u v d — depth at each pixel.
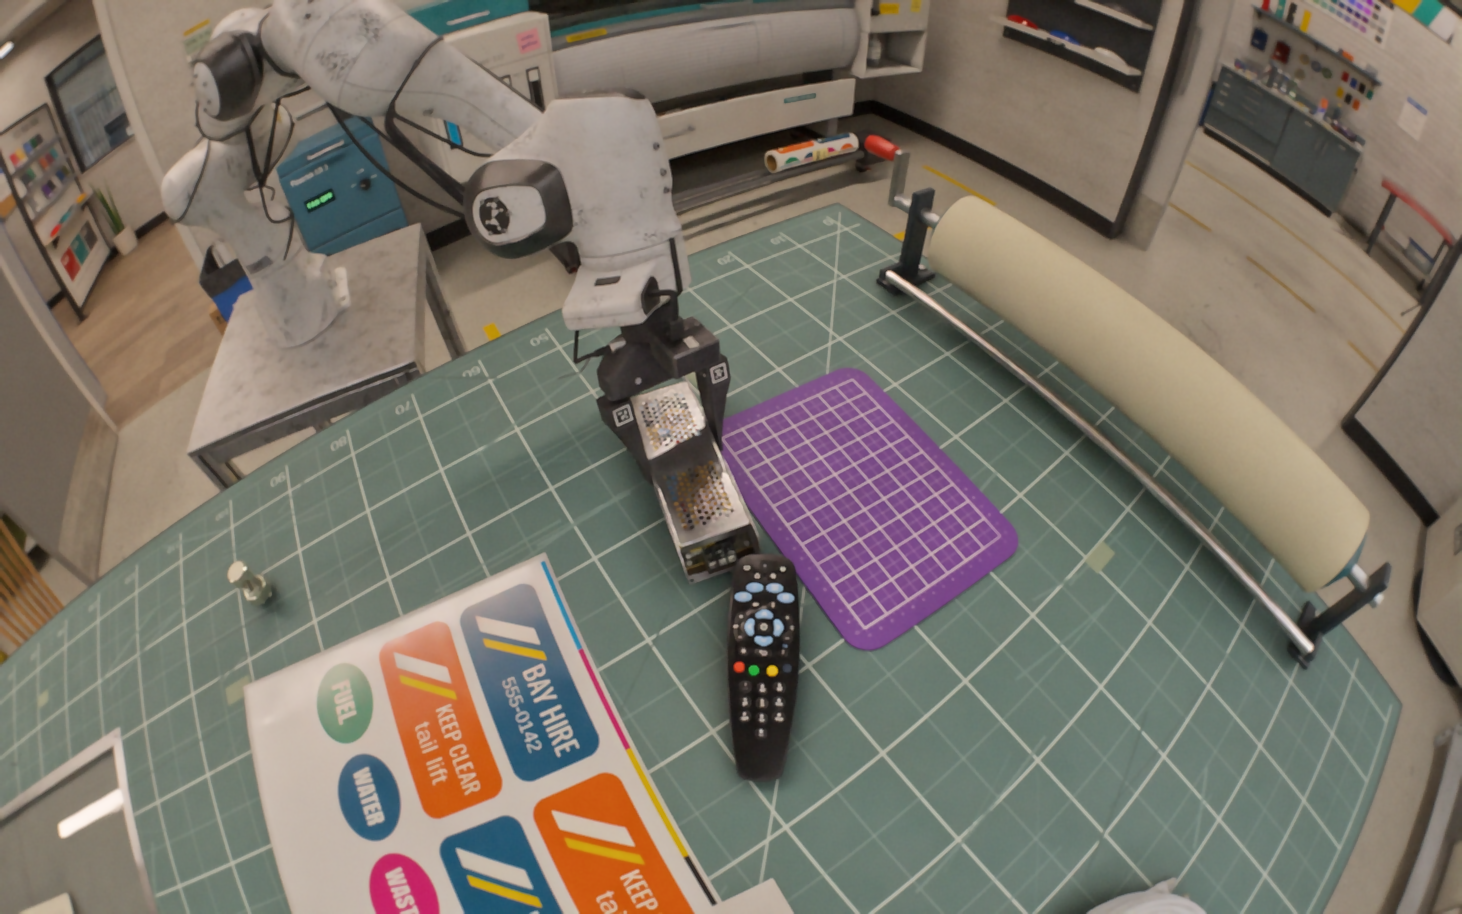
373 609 0.518
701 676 0.490
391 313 0.859
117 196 3.026
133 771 0.359
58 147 2.174
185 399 2.002
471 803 0.411
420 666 0.484
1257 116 3.811
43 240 2.065
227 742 0.409
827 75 2.727
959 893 0.365
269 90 0.407
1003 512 0.589
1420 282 3.041
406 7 1.505
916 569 0.548
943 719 0.460
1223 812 0.367
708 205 2.719
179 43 1.144
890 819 0.409
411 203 2.338
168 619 0.483
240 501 0.594
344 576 0.538
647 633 0.514
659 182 0.426
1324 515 0.387
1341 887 0.751
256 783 0.390
